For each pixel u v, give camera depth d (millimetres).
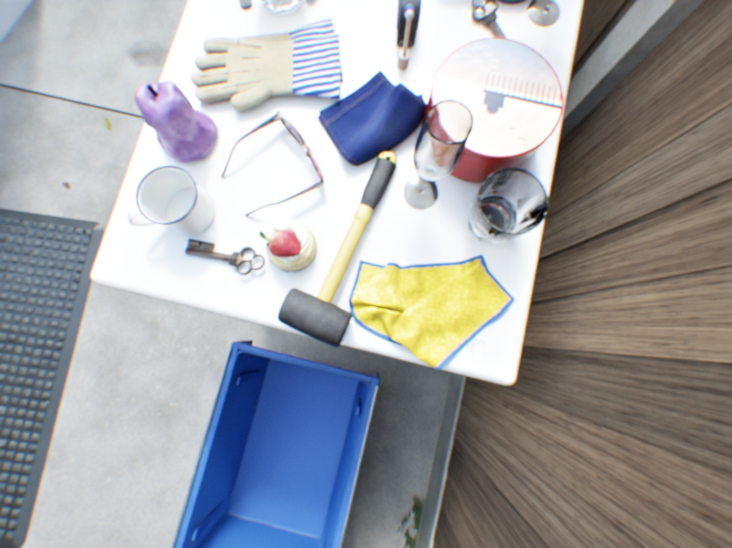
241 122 650
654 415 423
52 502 1250
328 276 577
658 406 421
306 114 652
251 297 605
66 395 1301
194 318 1338
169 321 1337
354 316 594
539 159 637
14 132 1449
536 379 713
